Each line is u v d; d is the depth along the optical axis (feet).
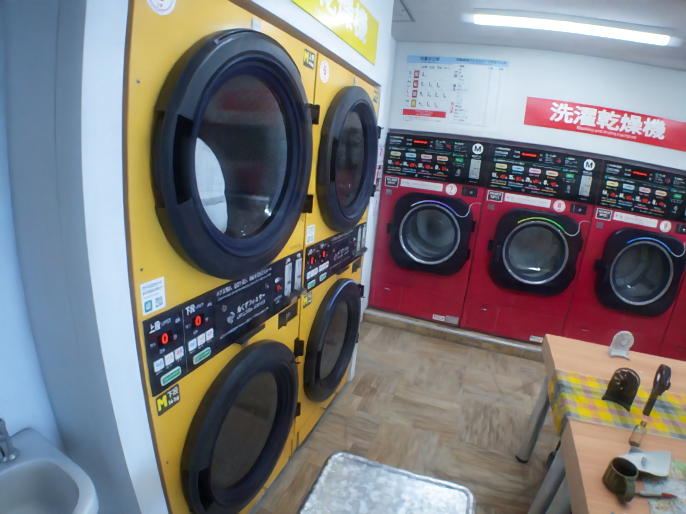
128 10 1.999
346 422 7.236
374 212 10.907
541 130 9.086
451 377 9.090
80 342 2.401
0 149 2.254
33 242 2.384
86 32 1.734
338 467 3.114
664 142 7.889
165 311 2.848
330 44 4.532
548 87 8.744
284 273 4.596
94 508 2.237
